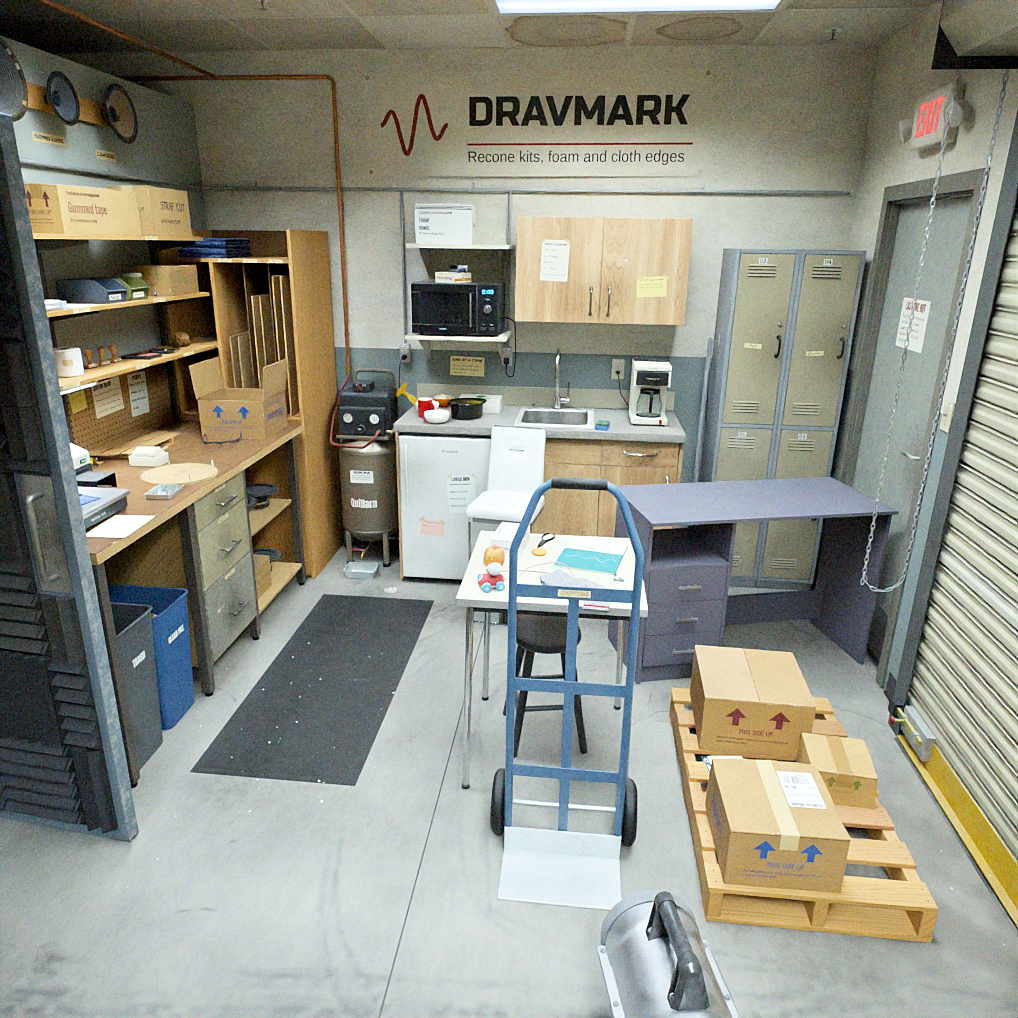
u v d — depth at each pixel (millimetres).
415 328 4011
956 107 2753
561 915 2162
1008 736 2276
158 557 3024
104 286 3126
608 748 2883
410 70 3954
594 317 3967
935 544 2730
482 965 2009
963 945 2086
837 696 3238
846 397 3928
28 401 1921
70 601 2110
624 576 2576
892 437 3444
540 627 2851
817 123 3836
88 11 3345
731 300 3769
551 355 4353
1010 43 2197
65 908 2163
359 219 4222
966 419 2554
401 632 3714
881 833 2357
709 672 2772
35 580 2127
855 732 2999
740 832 2062
